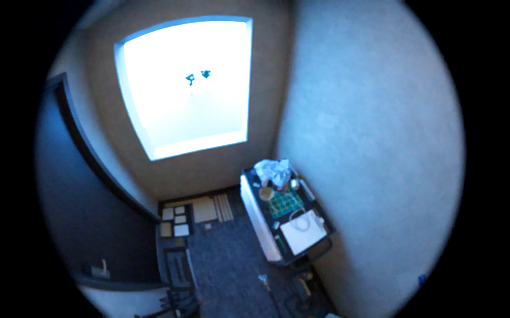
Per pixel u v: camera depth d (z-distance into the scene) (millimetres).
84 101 273
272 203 828
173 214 1465
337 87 547
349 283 416
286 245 603
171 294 604
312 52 603
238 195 1832
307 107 846
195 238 1277
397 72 174
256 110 1155
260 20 582
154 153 1137
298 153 1084
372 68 293
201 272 949
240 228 1450
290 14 561
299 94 886
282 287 845
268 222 723
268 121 1292
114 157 723
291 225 700
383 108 320
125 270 350
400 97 211
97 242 242
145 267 625
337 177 697
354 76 413
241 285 879
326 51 501
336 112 614
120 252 432
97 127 482
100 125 521
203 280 873
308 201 836
